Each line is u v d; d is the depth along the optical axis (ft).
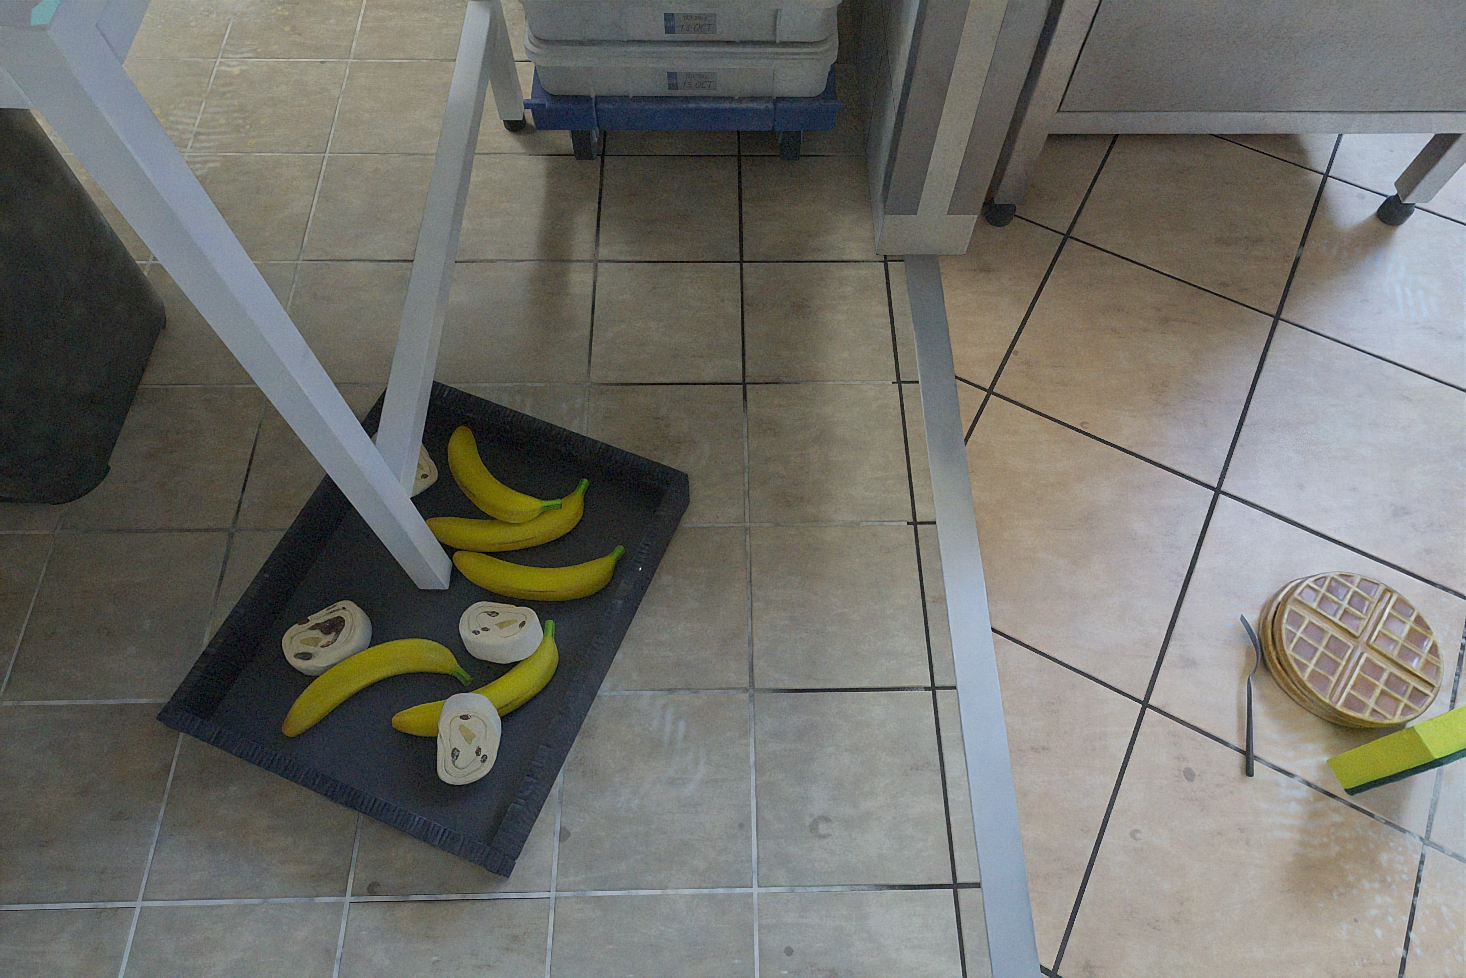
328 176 4.571
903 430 3.999
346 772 3.269
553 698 3.400
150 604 3.572
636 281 4.320
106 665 3.463
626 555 3.659
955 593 3.652
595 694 3.430
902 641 3.568
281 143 4.662
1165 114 3.937
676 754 3.360
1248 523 3.825
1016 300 4.316
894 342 4.206
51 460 3.508
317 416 2.453
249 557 3.667
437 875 3.163
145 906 3.106
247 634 3.387
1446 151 4.159
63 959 3.029
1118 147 4.772
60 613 3.548
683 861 3.199
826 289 4.322
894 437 3.973
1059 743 3.406
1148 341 4.227
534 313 4.225
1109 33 3.596
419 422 3.199
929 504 3.833
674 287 4.309
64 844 3.184
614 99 4.154
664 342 4.169
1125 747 3.405
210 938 3.065
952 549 3.736
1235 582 3.706
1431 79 3.818
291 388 2.336
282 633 3.490
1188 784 3.350
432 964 3.043
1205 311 4.310
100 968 3.019
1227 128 4.009
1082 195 4.618
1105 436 3.997
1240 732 3.439
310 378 2.373
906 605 3.634
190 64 4.900
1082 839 3.258
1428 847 3.275
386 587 3.580
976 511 3.823
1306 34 3.620
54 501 3.684
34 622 3.531
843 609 3.621
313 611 3.531
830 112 4.194
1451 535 3.820
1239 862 3.236
